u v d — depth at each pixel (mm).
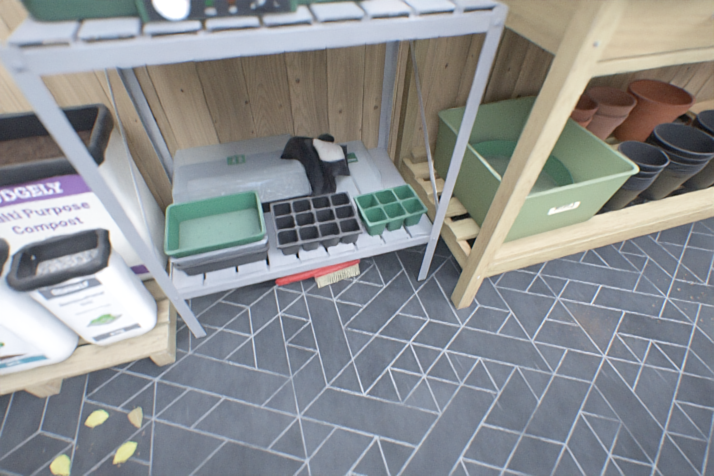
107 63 494
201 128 1085
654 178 1035
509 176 770
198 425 909
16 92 878
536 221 1001
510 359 1044
